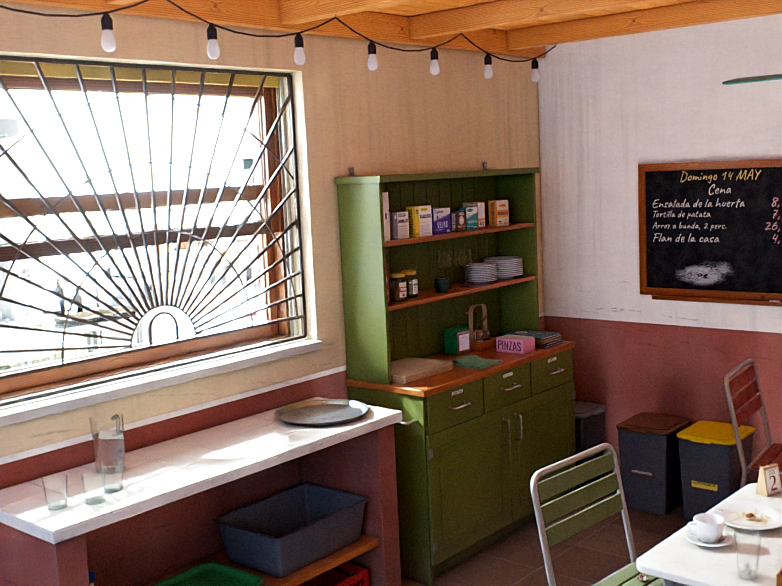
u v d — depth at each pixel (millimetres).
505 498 4559
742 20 4675
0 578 3012
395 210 4533
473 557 4464
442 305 4846
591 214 5341
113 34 3359
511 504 4602
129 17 3404
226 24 3707
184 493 3066
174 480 3123
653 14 4557
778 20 4566
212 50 3691
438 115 4778
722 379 4968
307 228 4150
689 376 5084
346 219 4227
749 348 4855
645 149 5085
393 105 4514
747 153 4740
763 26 4615
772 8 4202
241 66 3804
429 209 4439
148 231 3568
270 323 4063
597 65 5205
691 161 4930
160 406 3583
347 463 3956
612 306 5328
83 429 3341
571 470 3126
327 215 4212
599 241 5330
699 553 2591
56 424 3261
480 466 4387
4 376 3172
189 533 3710
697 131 4890
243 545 3632
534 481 2992
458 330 4757
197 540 3742
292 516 4007
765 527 2692
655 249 5106
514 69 5273
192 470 3221
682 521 4785
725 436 4648
